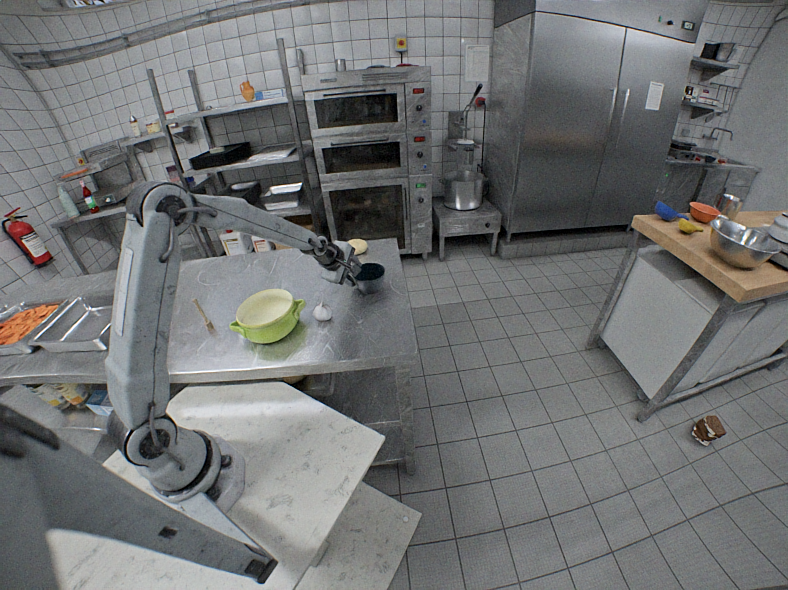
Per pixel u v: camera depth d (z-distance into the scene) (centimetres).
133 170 223.4
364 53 212.2
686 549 78.7
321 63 212.6
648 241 278.7
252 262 105.3
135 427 31.3
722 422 115.7
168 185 32.6
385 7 194.3
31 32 158.5
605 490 103.3
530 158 203.3
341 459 53.2
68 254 209.7
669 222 115.3
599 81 174.6
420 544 95.2
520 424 134.0
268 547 39.7
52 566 7.1
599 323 155.4
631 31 154.6
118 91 192.6
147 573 34.0
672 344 112.1
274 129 236.4
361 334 72.2
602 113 187.7
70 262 211.6
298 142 191.6
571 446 121.9
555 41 159.1
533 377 156.0
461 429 134.4
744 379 133.0
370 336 71.5
